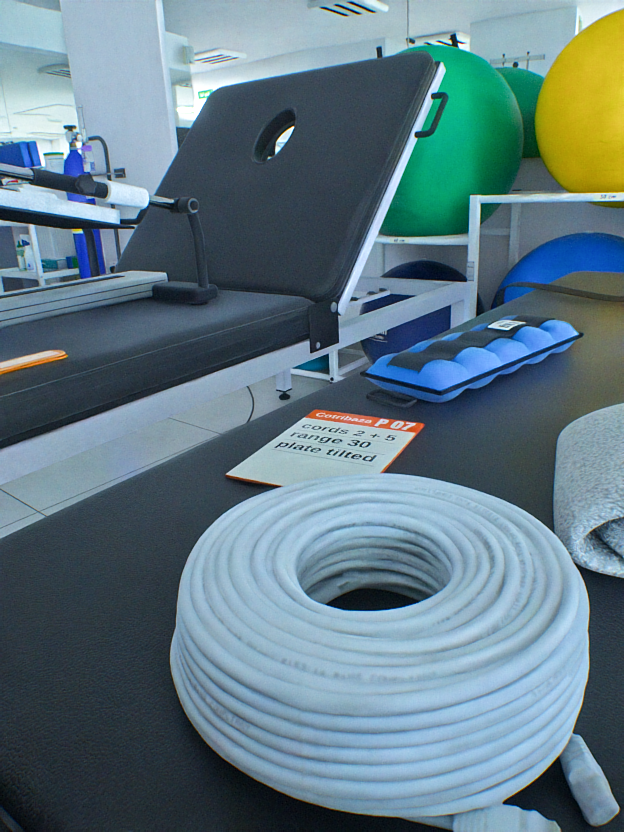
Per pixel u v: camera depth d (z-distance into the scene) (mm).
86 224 1048
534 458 472
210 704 216
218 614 230
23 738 249
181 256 1469
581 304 996
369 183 1264
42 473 1731
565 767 217
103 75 3255
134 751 239
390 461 468
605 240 1735
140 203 1020
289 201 1360
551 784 218
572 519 333
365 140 1324
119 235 3573
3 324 967
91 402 813
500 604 223
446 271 2087
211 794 221
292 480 445
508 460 470
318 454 486
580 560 329
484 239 2318
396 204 1878
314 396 630
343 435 519
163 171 3170
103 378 822
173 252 1493
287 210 1351
